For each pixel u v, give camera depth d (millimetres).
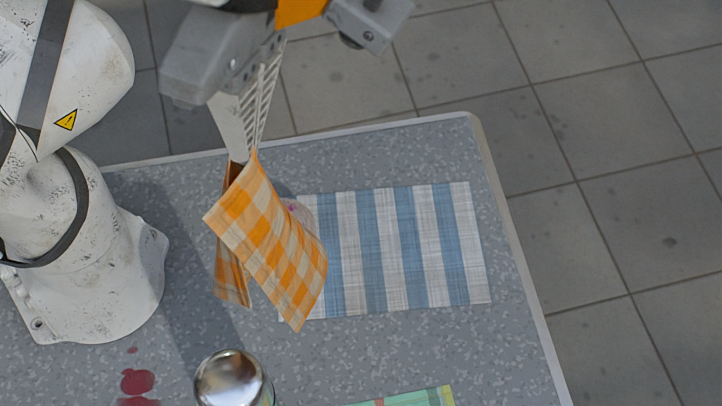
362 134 1112
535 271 1826
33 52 675
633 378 1699
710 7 2239
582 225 1887
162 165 1086
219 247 587
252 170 525
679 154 1989
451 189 1065
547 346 966
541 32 2194
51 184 776
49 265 829
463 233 1031
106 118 2046
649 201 1920
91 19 705
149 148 1999
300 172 1080
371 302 982
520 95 2084
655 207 1912
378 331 965
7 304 983
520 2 2250
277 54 501
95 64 701
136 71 2124
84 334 944
